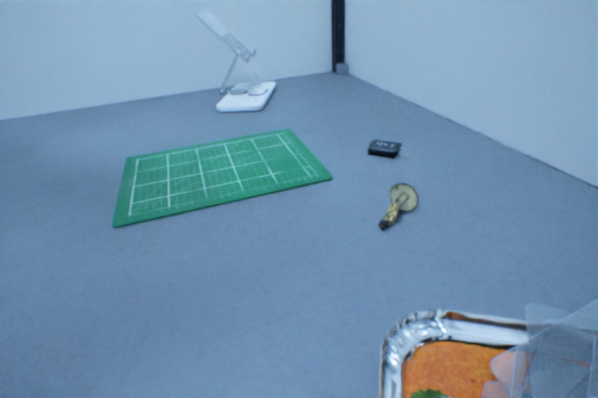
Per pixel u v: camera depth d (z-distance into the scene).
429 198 0.443
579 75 0.428
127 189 0.513
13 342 0.302
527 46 0.483
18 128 0.804
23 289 0.356
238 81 0.997
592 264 0.330
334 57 1.024
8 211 0.490
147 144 0.665
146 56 0.897
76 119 0.831
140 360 0.278
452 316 0.228
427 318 0.231
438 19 0.633
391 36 0.782
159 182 0.524
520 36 0.490
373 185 0.480
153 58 0.904
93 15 0.822
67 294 0.346
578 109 0.438
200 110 0.823
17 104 0.865
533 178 0.466
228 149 0.610
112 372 0.271
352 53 0.975
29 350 0.294
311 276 0.342
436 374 0.206
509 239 0.368
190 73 0.948
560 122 0.463
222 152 0.601
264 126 0.703
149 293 0.339
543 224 0.384
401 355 0.212
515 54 0.503
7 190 0.544
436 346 0.220
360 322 0.293
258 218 0.432
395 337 0.222
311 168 0.528
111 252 0.396
